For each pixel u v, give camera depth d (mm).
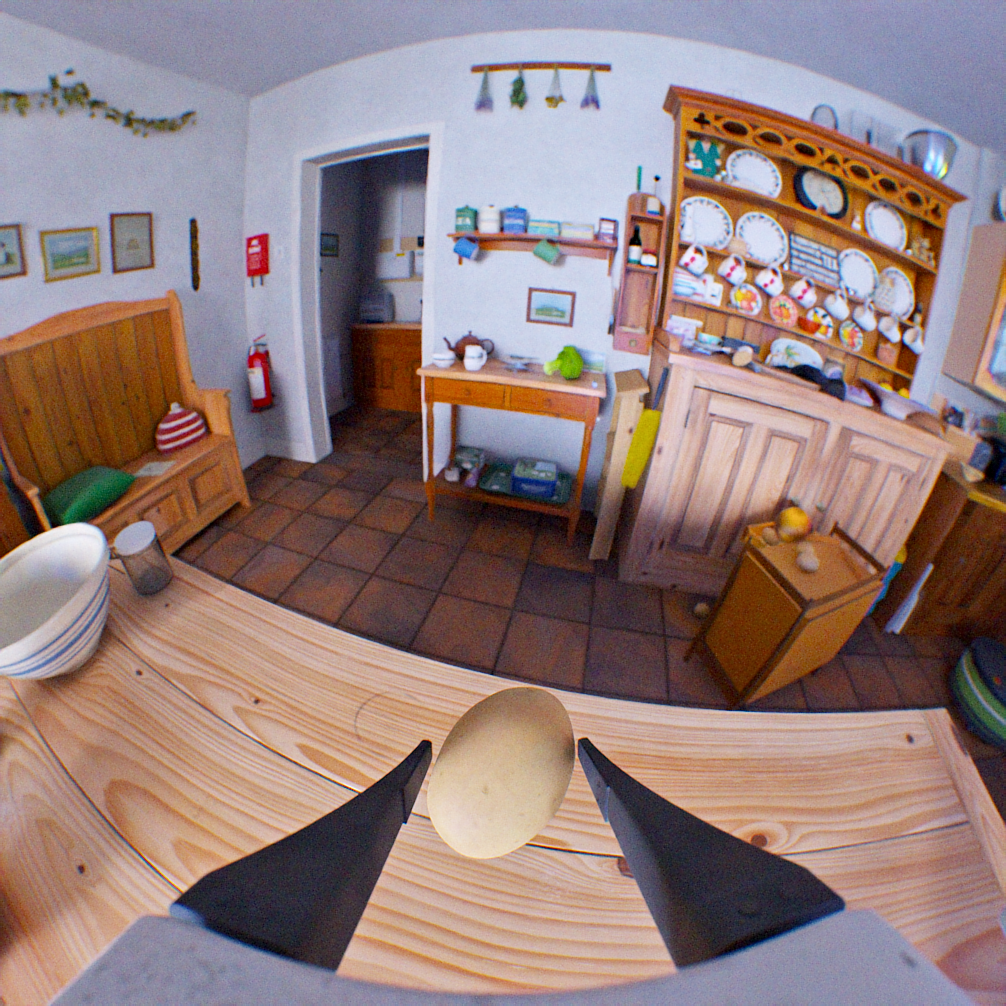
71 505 931
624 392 1398
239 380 2211
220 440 1729
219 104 1144
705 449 1327
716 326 1524
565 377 1566
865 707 978
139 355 1394
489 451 2184
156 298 1372
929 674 1015
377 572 1659
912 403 952
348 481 2337
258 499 2095
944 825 158
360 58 1145
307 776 287
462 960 159
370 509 2084
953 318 983
